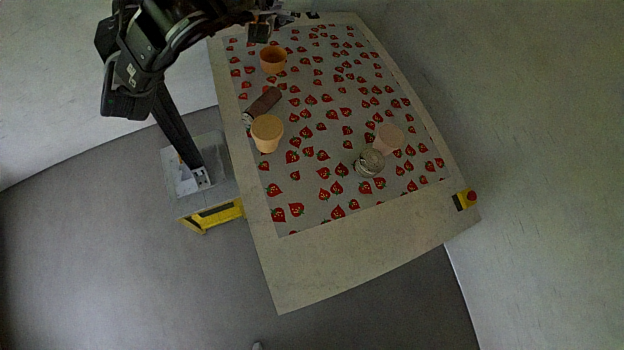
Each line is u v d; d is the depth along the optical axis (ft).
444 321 4.521
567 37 1.595
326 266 2.292
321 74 3.148
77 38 2.492
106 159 4.787
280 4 1.232
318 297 2.177
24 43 1.936
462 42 3.150
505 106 2.870
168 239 4.437
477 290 4.313
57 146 4.098
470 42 3.009
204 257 4.432
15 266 3.414
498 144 3.209
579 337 1.973
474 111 3.473
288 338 4.105
